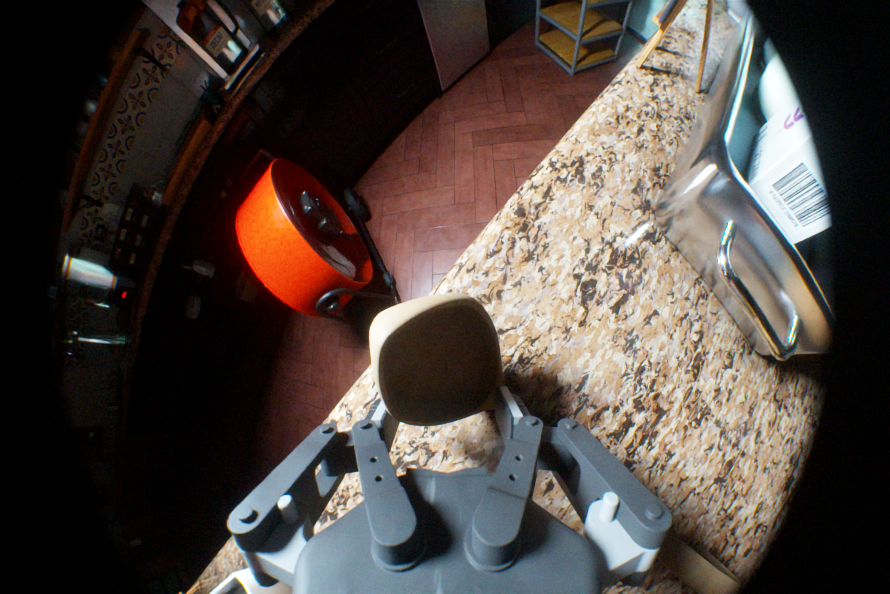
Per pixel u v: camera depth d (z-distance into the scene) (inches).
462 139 51.34
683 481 3.83
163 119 25.65
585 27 37.04
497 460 5.65
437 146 53.03
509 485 2.18
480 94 52.93
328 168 47.31
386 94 44.88
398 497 1.99
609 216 5.93
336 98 37.87
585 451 2.69
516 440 2.95
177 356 38.97
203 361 46.85
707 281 4.43
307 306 30.40
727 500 3.06
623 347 5.22
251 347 60.89
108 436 36.69
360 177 58.67
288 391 52.81
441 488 2.46
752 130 3.38
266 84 26.90
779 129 2.09
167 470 72.89
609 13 47.00
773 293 2.50
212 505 57.70
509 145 47.41
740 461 3.18
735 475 3.15
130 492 51.61
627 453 4.62
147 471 56.73
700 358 4.36
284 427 51.31
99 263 21.20
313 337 53.10
